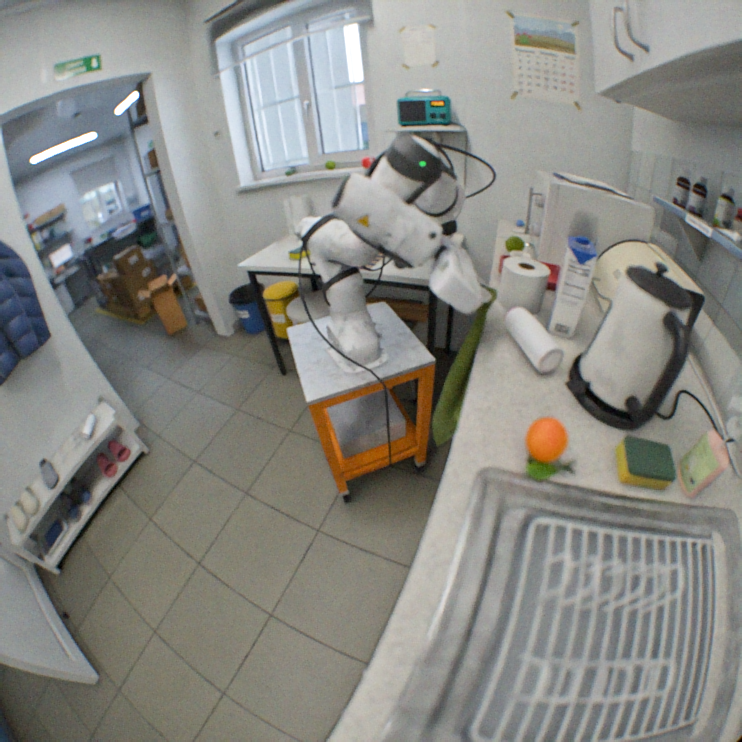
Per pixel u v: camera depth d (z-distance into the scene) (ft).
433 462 4.312
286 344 6.905
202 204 5.605
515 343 1.809
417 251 1.467
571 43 1.839
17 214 2.088
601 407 1.271
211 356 6.878
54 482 2.893
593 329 1.853
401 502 3.891
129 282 8.221
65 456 3.380
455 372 1.909
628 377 1.096
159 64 3.069
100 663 1.747
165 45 2.885
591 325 1.891
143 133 11.413
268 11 2.705
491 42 2.349
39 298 2.904
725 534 0.591
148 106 3.627
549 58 2.168
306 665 2.327
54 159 8.081
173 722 1.430
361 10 2.712
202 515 3.846
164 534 3.563
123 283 8.159
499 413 1.416
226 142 4.921
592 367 1.295
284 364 6.358
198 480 4.317
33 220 8.721
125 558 3.167
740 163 0.616
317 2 2.688
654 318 0.907
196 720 1.549
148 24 2.235
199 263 6.079
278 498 4.063
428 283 3.383
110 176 12.608
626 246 1.958
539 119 2.875
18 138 3.580
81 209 11.662
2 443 2.398
